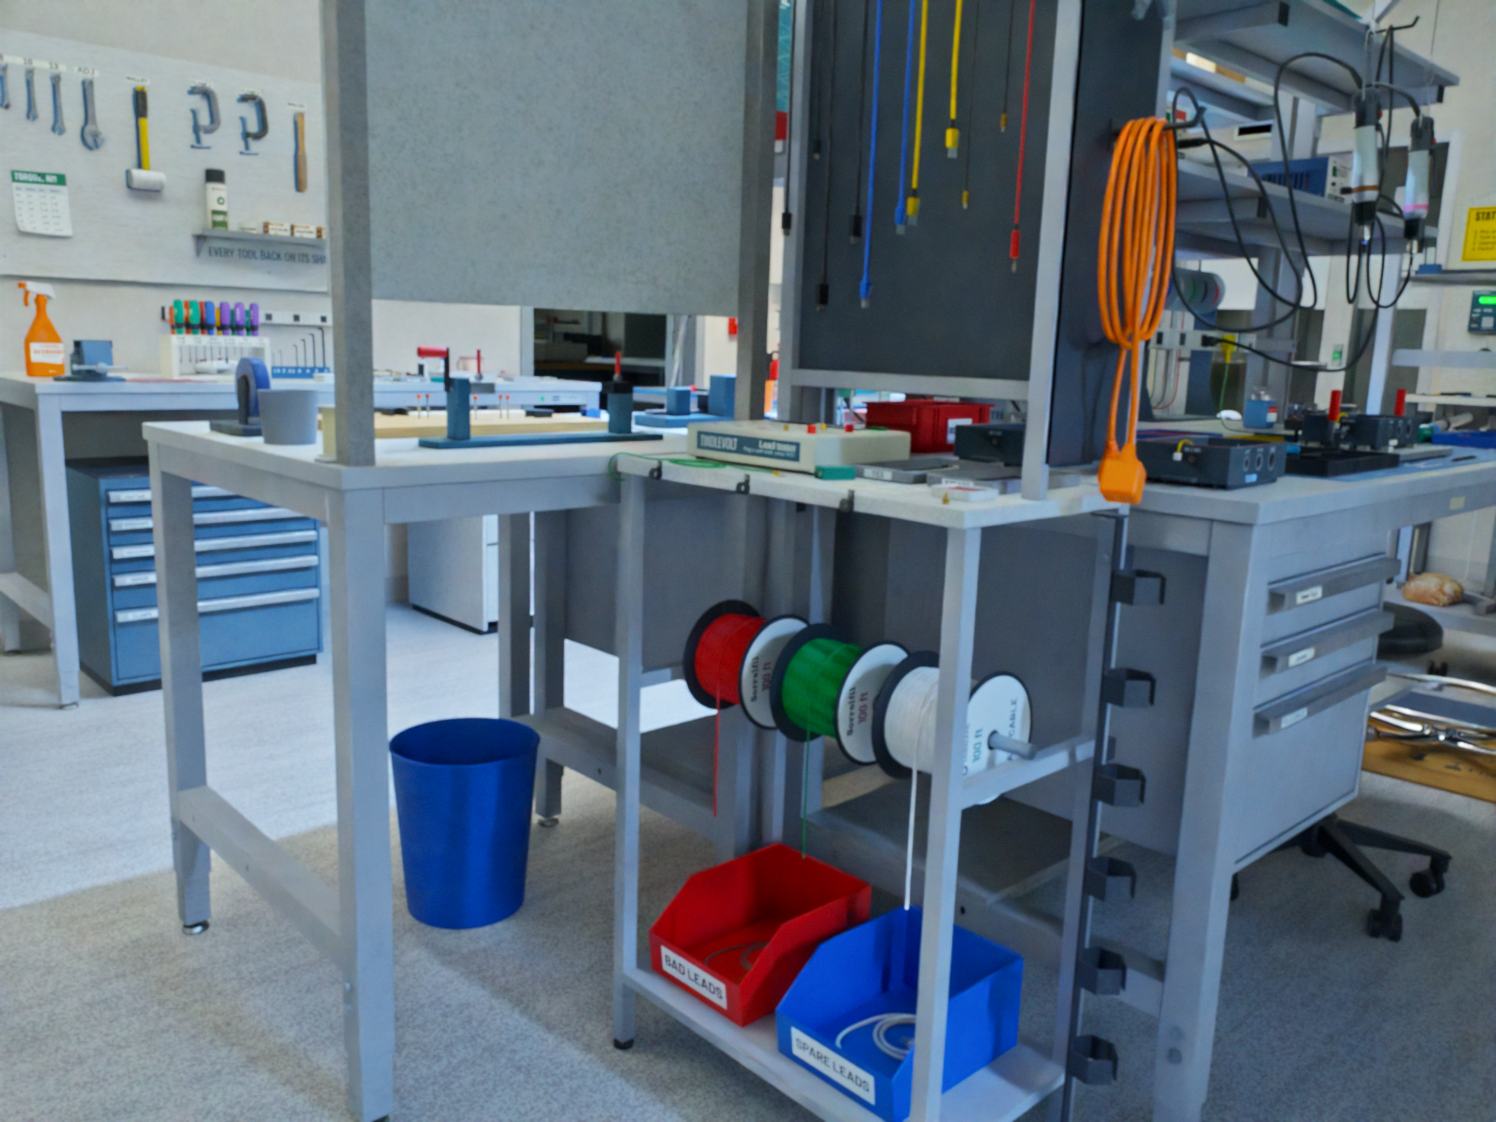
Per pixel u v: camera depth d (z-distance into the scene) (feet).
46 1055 5.610
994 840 6.148
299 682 11.662
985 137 4.957
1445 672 11.490
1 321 11.881
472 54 4.795
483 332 15.623
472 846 6.787
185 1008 6.033
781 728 5.207
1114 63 4.111
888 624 6.041
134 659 10.969
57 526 10.296
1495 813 9.243
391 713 10.804
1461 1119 5.473
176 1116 5.207
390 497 4.708
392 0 4.536
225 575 11.423
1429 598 13.229
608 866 7.813
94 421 12.601
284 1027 5.896
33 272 11.943
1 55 11.478
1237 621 4.498
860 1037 5.215
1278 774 5.019
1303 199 7.317
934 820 4.170
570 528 8.084
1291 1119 5.433
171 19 12.511
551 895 7.381
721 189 5.801
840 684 4.850
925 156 5.195
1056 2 4.655
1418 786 9.781
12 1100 5.278
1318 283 20.990
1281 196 7.105
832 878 5.960
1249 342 9.017
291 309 13.848
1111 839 6.263
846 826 6.266
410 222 4.725
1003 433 5.372
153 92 12.436
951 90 5.060
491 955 6.644
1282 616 4.783
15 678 11.494
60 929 6.776
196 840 6.675
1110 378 4.417
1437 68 8.505
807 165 5.716
